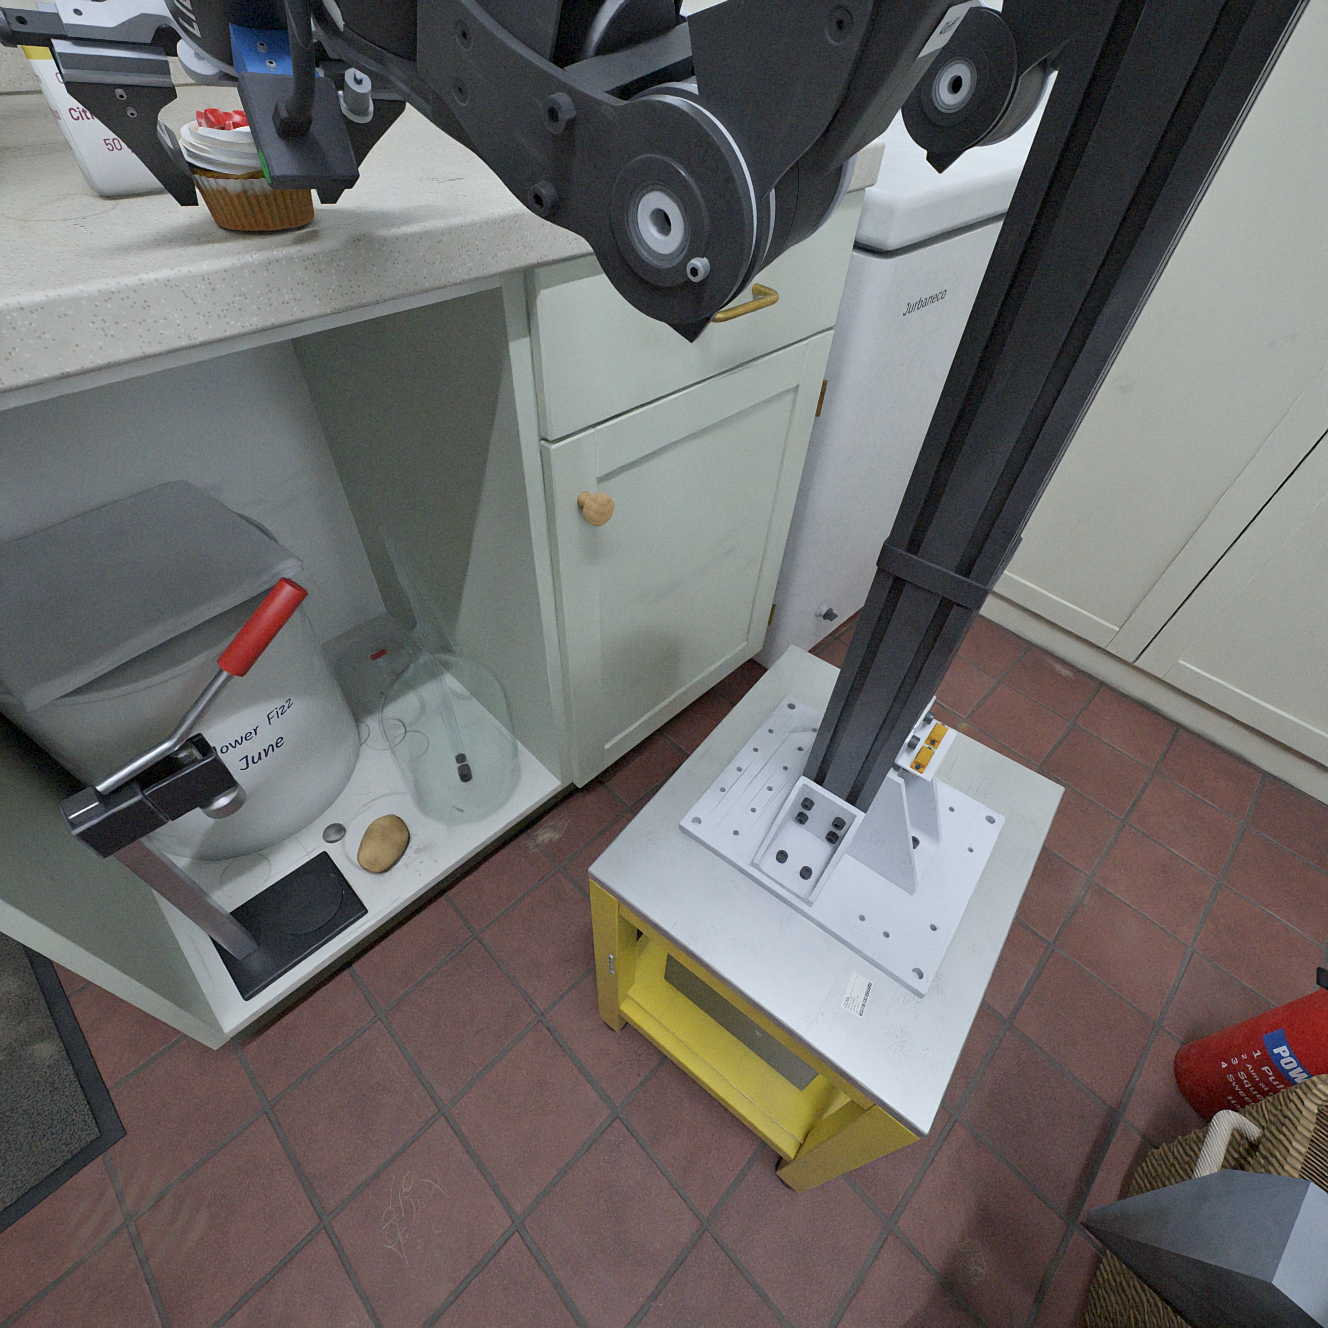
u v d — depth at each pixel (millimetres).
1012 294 288
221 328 374
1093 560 1305
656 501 784
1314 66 825
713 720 1304
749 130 177
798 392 864
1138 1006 979
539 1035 914
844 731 515
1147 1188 791
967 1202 813
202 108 636
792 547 1127
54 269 336
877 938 542
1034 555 1384
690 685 1129
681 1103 869
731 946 542
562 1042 912
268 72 268
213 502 847
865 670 466
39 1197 773
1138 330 1077
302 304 396
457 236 438
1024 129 1107
